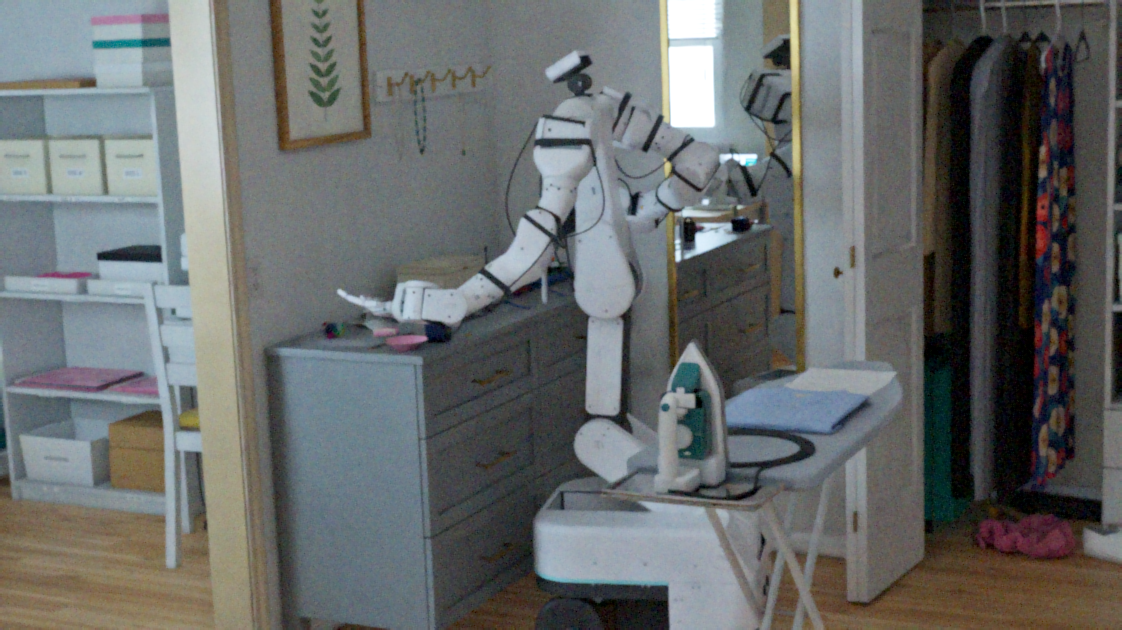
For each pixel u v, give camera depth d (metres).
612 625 4.787
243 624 4.501
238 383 4.383
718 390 2.969
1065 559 5.201
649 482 3.007
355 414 4.385
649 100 5.322
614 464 4.541
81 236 6.392
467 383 4.506
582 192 4.475
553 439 4.981
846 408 3.360
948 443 5.395
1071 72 5.335
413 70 5.074
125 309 6.358
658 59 5.286
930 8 5.324
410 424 4.317
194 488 6.006
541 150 4.224
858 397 3.448
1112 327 5.231
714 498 2.869
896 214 4.875
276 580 4.576
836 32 5.028
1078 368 5.655
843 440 3.199
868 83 4.639
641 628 4.573
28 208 6.316
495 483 4.668
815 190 5.136
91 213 6.353
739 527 4.500
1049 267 5.147
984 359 5.158
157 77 5.830
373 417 4.362
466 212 5.429
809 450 3.116
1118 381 5.388
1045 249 5.103
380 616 4.456
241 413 4.396
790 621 4.764
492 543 4.666
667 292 5.403
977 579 5.051
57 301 6.471
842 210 5.109
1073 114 5.388
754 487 2.925
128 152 5.863
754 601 3.425
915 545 5.152
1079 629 4.619
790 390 3.555
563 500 4.880
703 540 4.358
